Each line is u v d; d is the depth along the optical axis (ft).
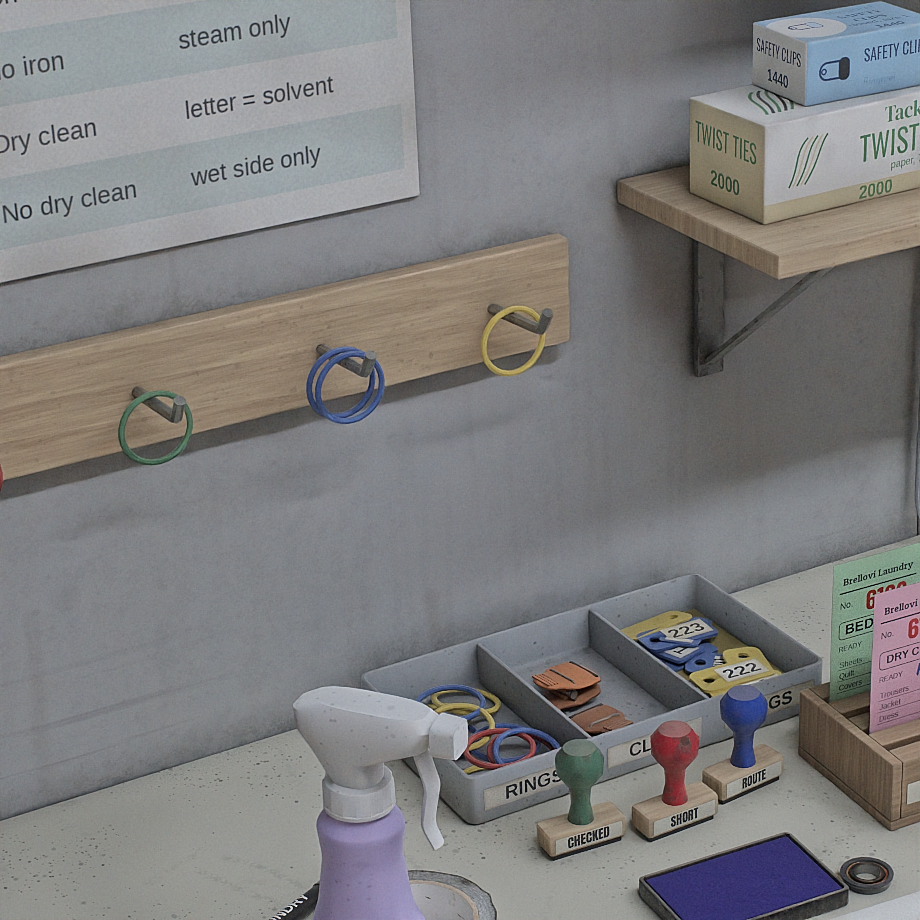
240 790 5.357
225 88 4.913
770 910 4.781
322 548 5.467
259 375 5.142
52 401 4.917
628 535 5.913
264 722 5.563
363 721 3.826
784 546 6.193
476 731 5.471
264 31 4.911
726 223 5.165
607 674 5.750
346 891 3.952
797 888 4.846
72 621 5.206
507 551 5.741
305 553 5.449
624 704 5.614
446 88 5.192
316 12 4.954
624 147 5.484
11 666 5.171
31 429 4.916
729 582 6.141
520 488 5.691
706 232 5.193
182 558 5.289
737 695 5.166
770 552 6.175
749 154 5.120
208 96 4.900
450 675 5.694
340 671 5.620
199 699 5.448
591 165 5.457
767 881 4.873
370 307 5.220
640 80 5.440
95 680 5.290
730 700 5.163
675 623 5.846
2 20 4.625
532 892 4.944
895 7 5.354
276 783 5.378
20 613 5.134
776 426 6.028
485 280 5.346
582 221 5.501
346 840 3.908
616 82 5.409
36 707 5.239
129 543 5.207
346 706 3.851
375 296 5.216
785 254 4.971
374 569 5.562
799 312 5.929
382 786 3.903
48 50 4.693
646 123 5.491
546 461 5.701
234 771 5.433
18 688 5.199
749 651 5.719
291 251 5.146
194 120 4.904
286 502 5.373
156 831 5.216
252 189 5.028
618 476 5.829
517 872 5.014
